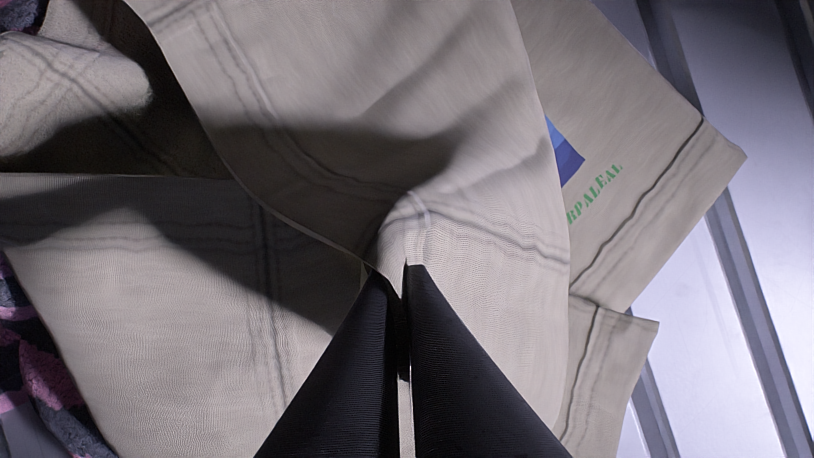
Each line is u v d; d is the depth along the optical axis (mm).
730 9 220
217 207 182
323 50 200
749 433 221
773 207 221
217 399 187
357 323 107
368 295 113
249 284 185
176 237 181
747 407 221
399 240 122
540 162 191
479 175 159
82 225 171
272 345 187
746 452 221
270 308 186
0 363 221
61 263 172
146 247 179
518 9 217
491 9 202
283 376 191
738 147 218
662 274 222
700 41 221
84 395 187
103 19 213
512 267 155
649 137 216
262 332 186
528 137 197
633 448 222
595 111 216
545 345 172
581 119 217
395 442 92
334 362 100
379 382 96
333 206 141
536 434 87
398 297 112
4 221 164
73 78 184
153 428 185
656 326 203
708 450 222
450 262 135
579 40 216
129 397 184
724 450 222
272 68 195
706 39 221
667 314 222
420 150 172
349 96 195
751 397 221
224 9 194
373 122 188
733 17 220
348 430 88
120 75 192
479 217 143
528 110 202
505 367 156
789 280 221
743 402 221
